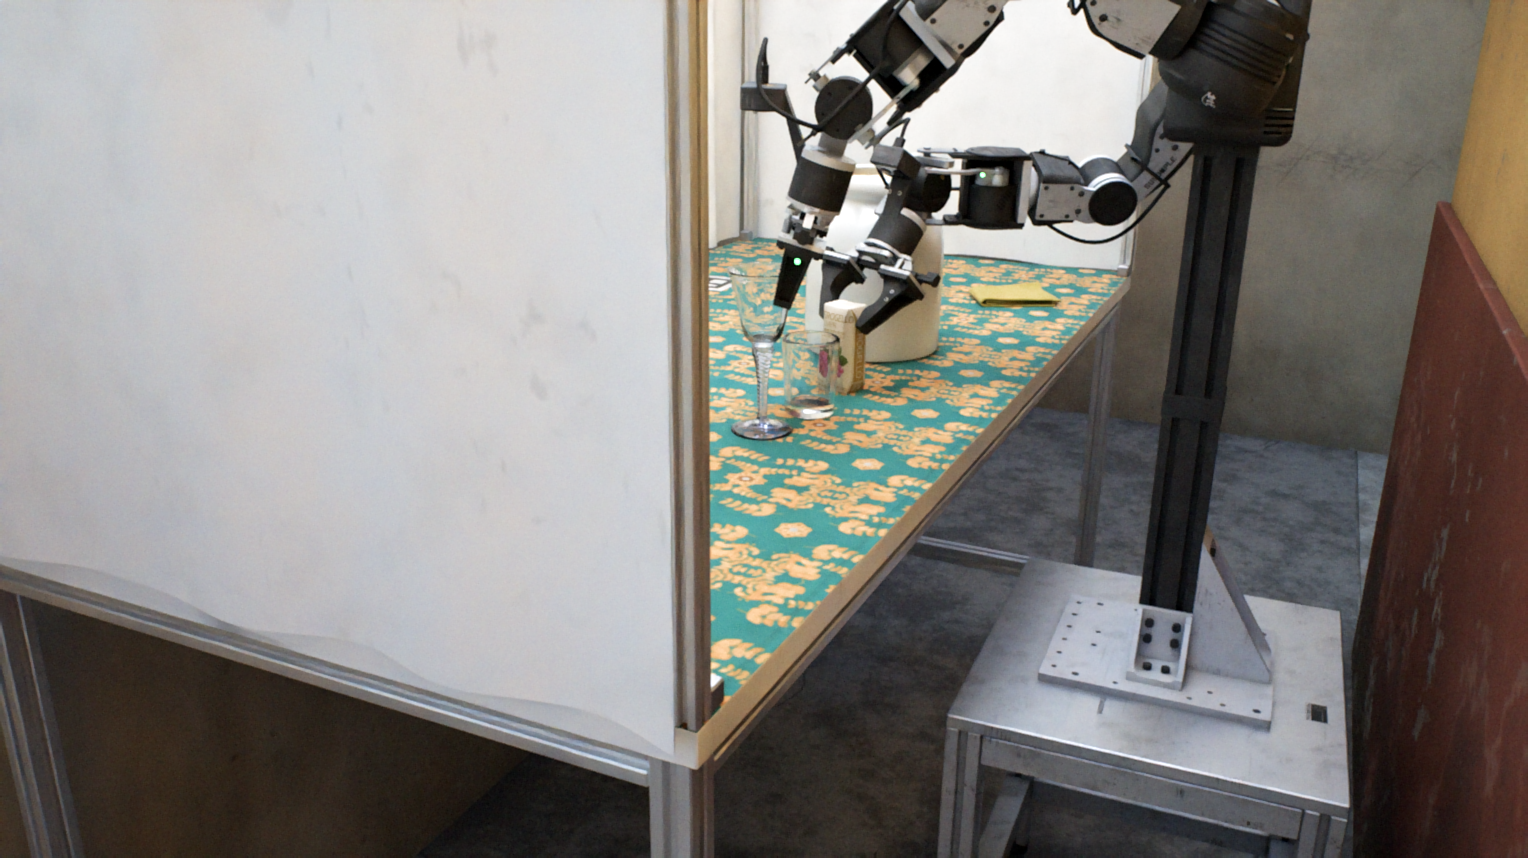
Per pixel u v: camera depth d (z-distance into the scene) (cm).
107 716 127.9
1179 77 106.6
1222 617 136.8
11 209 85.9
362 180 70.2
